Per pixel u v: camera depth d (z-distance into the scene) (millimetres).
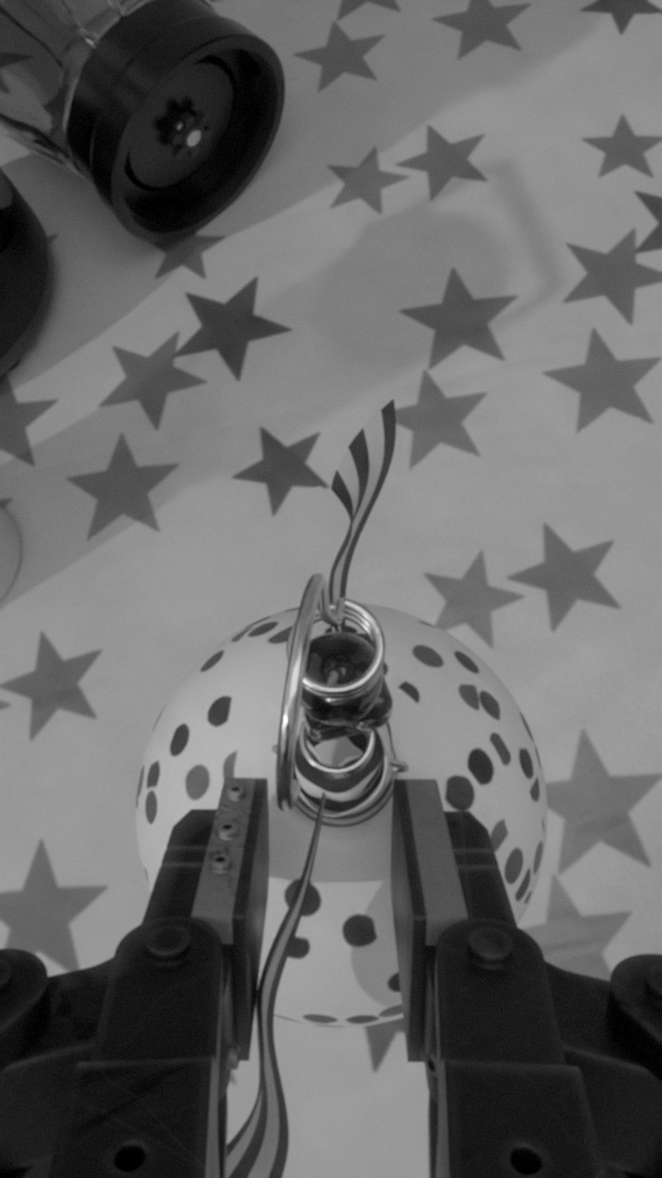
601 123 563
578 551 478
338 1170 401
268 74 512
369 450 163
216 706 163
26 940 447
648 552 474
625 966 95
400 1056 413
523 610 472
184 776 160
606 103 568
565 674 459
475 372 518
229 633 485
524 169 558
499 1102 72
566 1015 95
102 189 489
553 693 457
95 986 98
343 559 161
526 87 578
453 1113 71
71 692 485
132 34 454
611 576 472
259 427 522
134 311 557
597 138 560
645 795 437
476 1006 89
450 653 173
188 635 488
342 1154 403
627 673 456
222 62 498
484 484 496
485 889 116
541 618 469
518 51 588
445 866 115
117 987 92
